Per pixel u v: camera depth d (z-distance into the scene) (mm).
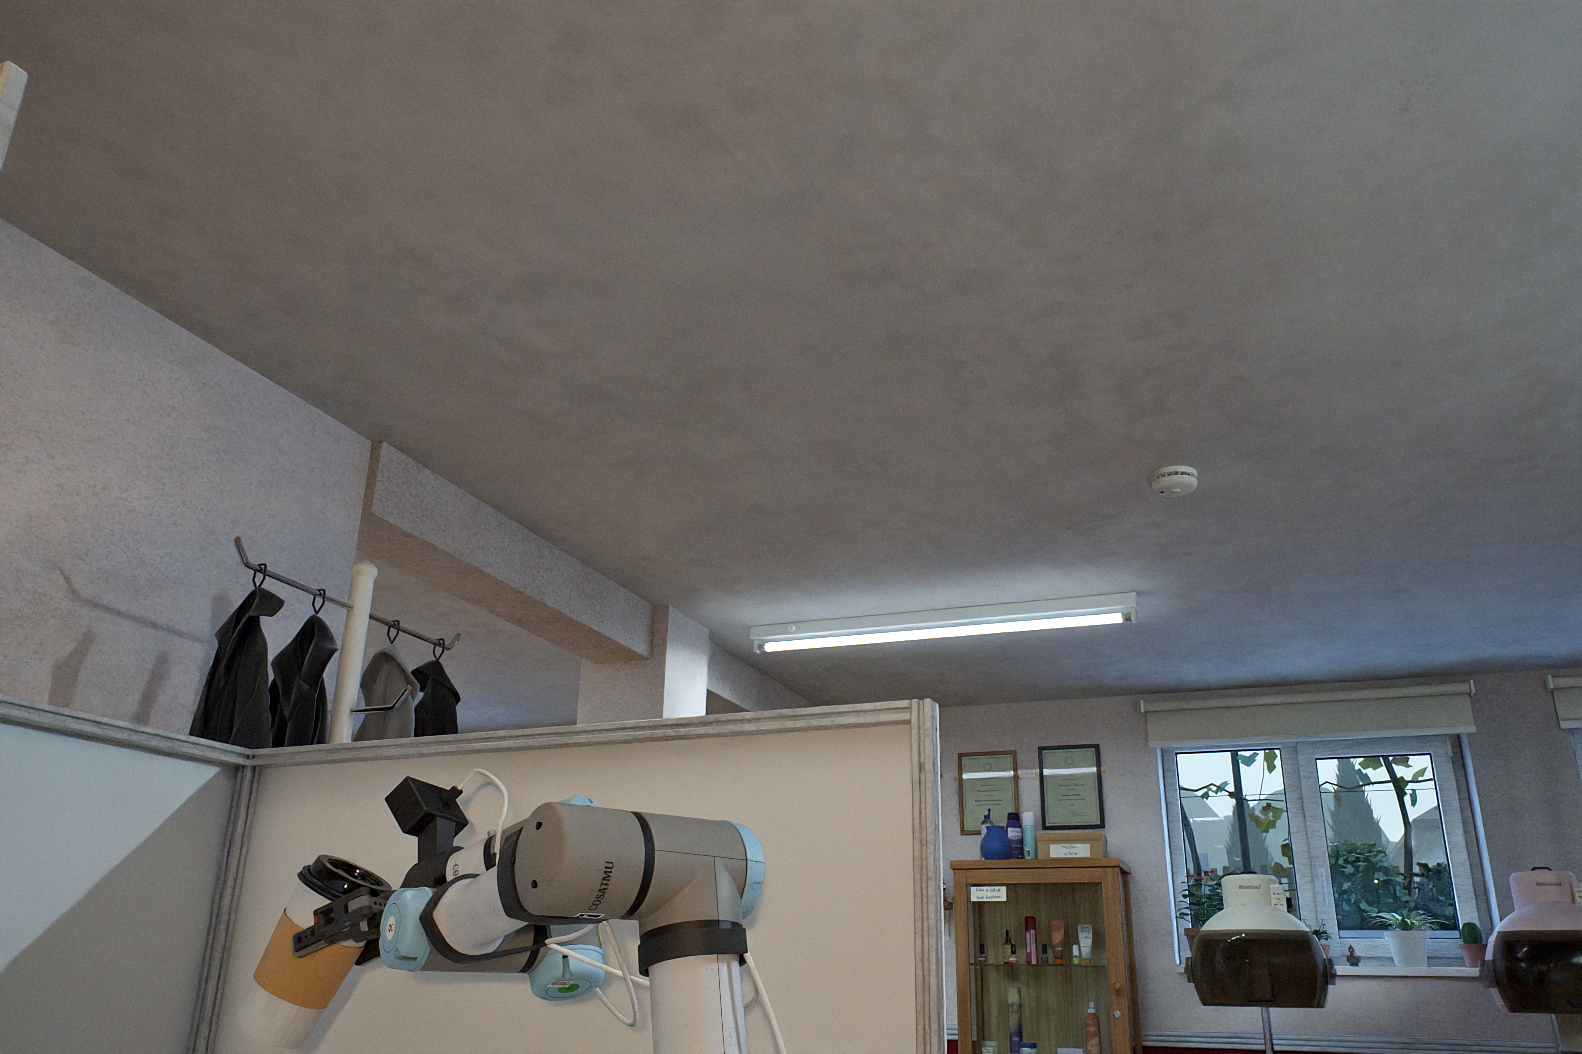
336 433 2617
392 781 1407
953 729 5106
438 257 2025
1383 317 2148
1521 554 3271
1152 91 1622
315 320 2226
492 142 1745
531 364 2369
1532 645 4101
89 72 1625
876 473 2838
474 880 928
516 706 5298
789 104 1659
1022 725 5008
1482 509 2977
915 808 1128
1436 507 2970
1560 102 1628
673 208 1886
